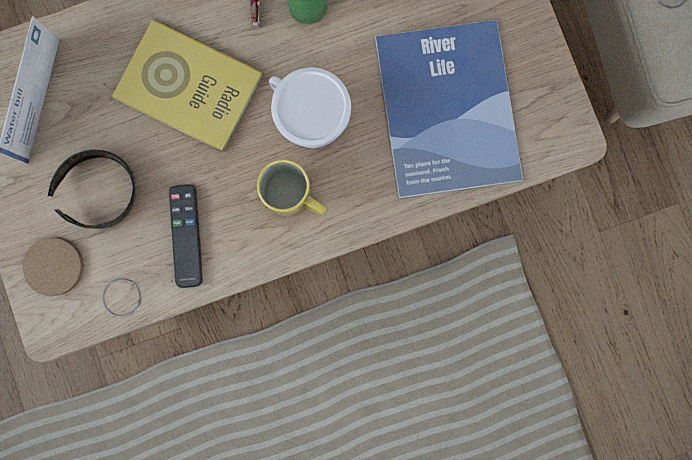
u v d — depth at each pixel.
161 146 1.285
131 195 1.277
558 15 1.746
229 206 1.275
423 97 1.285
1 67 1.298
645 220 1.703
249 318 1.686
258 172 1.280
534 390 1.661
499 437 1.656
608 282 1.691
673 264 1.695
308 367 1.669
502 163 1.274
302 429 1.658
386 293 1.680
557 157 1.281
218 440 1.657
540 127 1.286
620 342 1.679
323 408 1.662
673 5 1.381
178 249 1.253
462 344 1.674
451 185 1.271
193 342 1.682
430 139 1.278
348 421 1.660
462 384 1.666
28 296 1.263
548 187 1.711
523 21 1.303
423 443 1.655
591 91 1.730
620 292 1.689
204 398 1.663
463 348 1.673
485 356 1.671
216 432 1.658
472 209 1.706
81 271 1.260
